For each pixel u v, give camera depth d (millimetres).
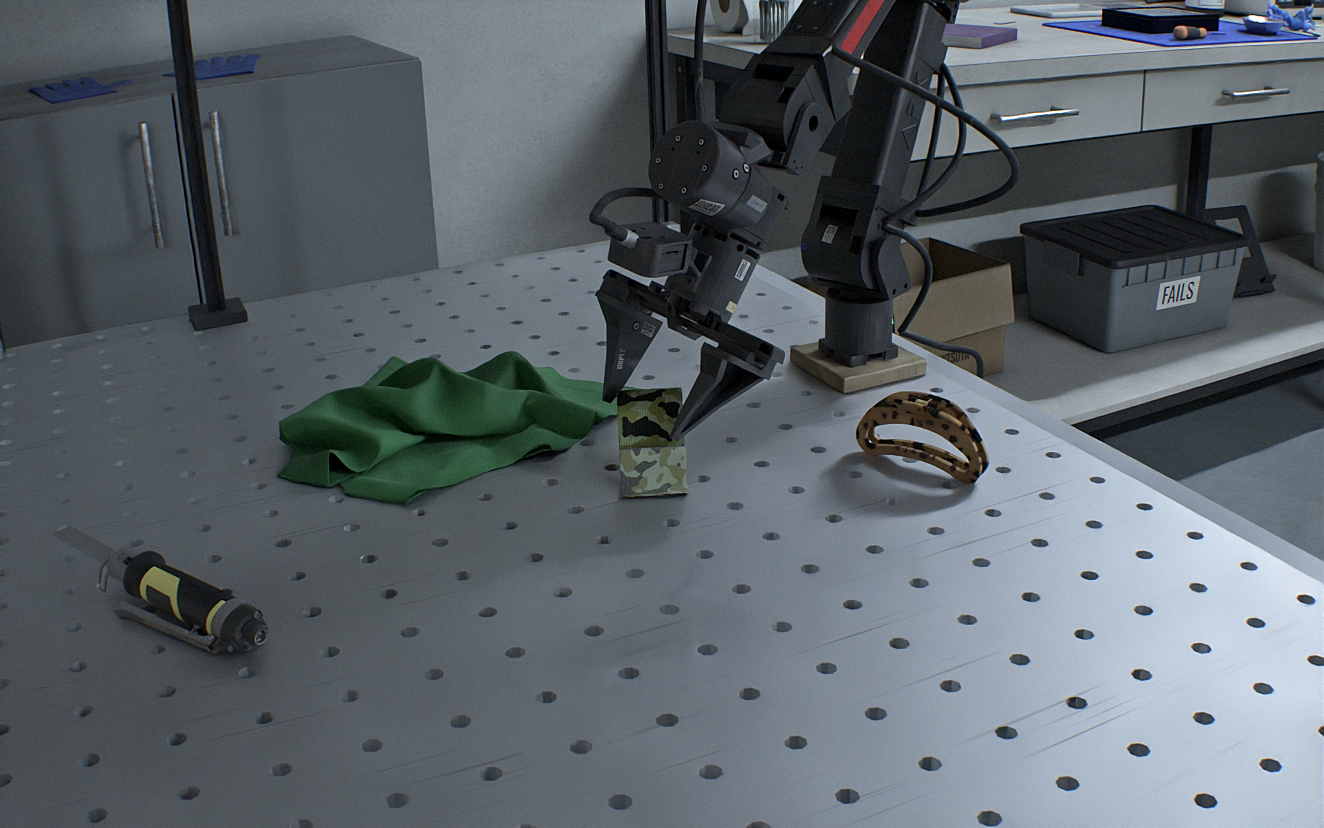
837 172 1103
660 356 1219
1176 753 644
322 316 1368
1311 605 765
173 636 788
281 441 1067
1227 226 3257
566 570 857
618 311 997
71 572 865
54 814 624
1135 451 2675
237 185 1691
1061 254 2581
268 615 811
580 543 891
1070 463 974
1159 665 720
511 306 1373
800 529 898
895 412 971
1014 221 2901
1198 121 2190
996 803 620
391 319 1349
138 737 689
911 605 799
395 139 1770
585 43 2302
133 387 1196
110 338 1333
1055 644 749
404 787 651
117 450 1059
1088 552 847
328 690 733
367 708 717
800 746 685
